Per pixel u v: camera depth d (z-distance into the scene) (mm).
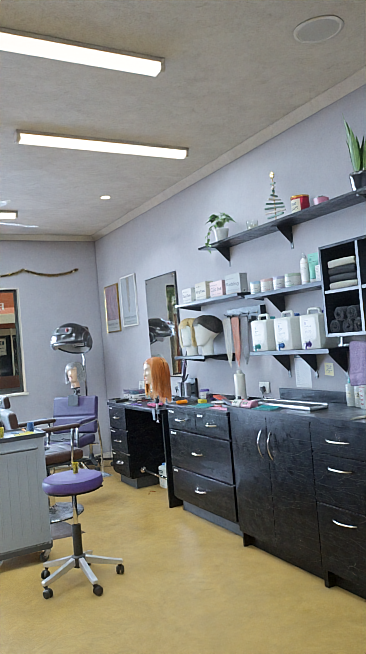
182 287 4930
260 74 2925
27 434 3648
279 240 3722
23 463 3542
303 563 3145
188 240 4787
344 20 2478
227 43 2590
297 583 2986
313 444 2907
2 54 2524
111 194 4987
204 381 4694
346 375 3251
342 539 2763
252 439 3386
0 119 3215
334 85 3129
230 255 4240
